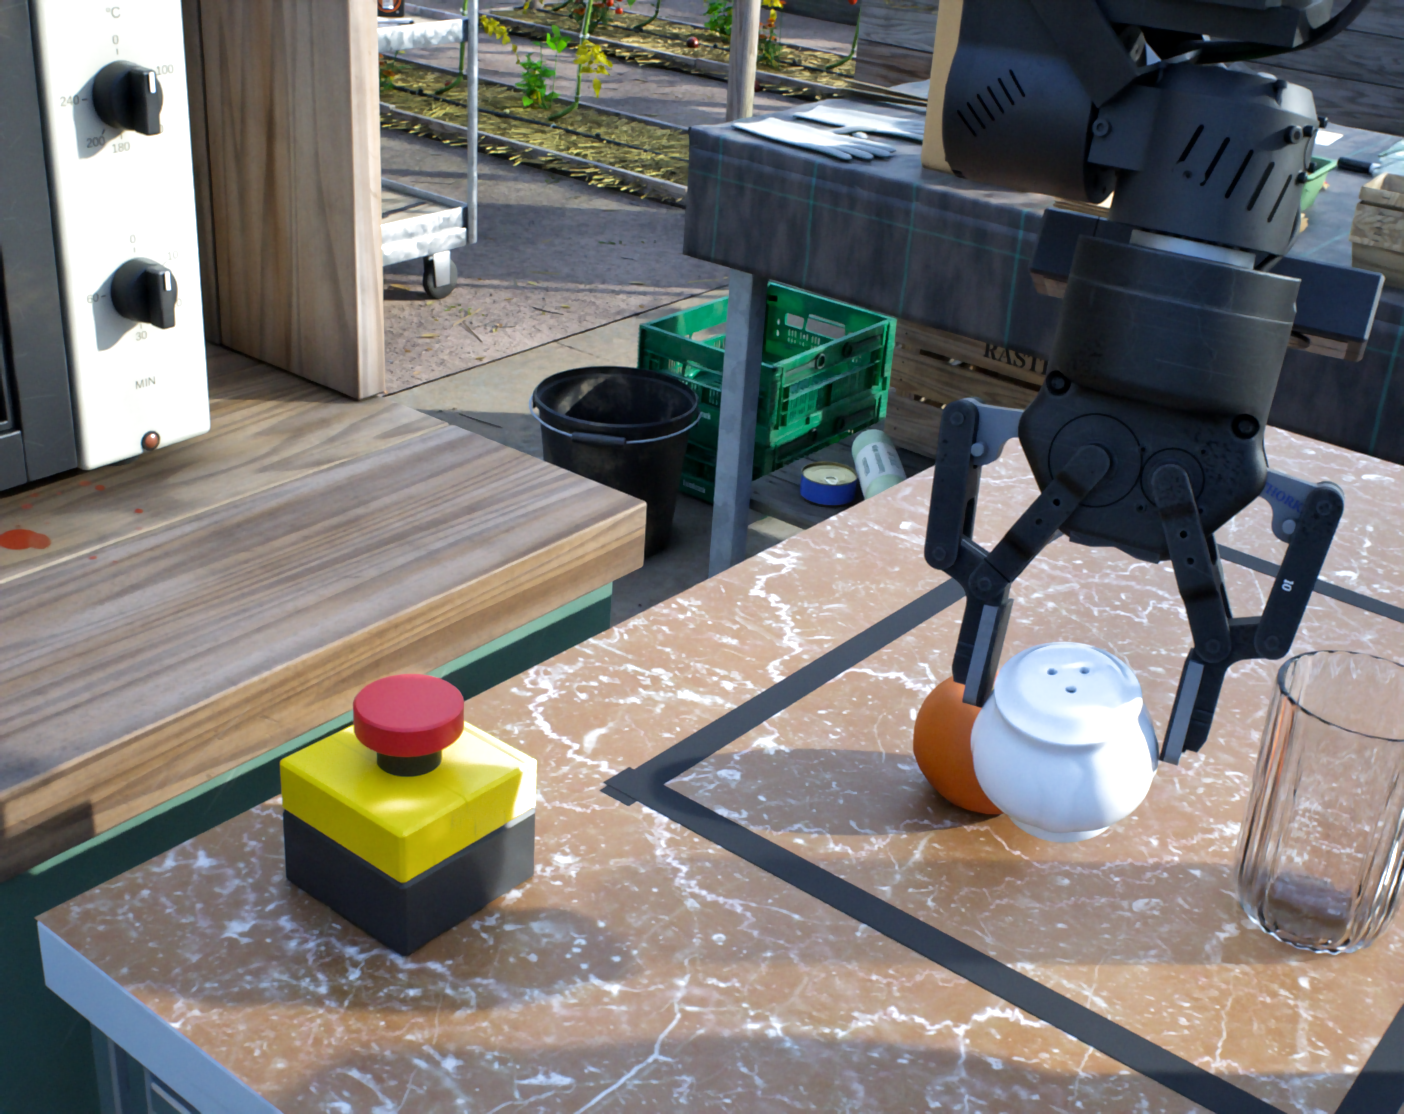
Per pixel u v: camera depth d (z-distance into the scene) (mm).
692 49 6893
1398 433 1838
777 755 752
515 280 4208
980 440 597
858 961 631
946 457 594
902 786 737
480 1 7973
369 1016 586
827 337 3302
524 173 5162
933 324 2153
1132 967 639
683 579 2835
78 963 608
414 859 600
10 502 871
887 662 834
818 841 697
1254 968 644
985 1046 595
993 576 595
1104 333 548
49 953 621
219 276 1067
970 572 602
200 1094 578
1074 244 633
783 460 3039
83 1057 753
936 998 616
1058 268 634
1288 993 632
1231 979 637
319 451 956
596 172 5085
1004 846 703
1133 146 548
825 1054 586
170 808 747
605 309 4059
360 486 919
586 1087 564
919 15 4275
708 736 762
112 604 784
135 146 831
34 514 860
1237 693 831
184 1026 576
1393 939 666
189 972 600
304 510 887
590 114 5687
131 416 879
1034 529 582
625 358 3770
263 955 610
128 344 864
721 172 2285
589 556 901
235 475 920
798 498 2547
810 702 795
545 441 2831
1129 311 542
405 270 4220
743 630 853
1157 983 632
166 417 897
